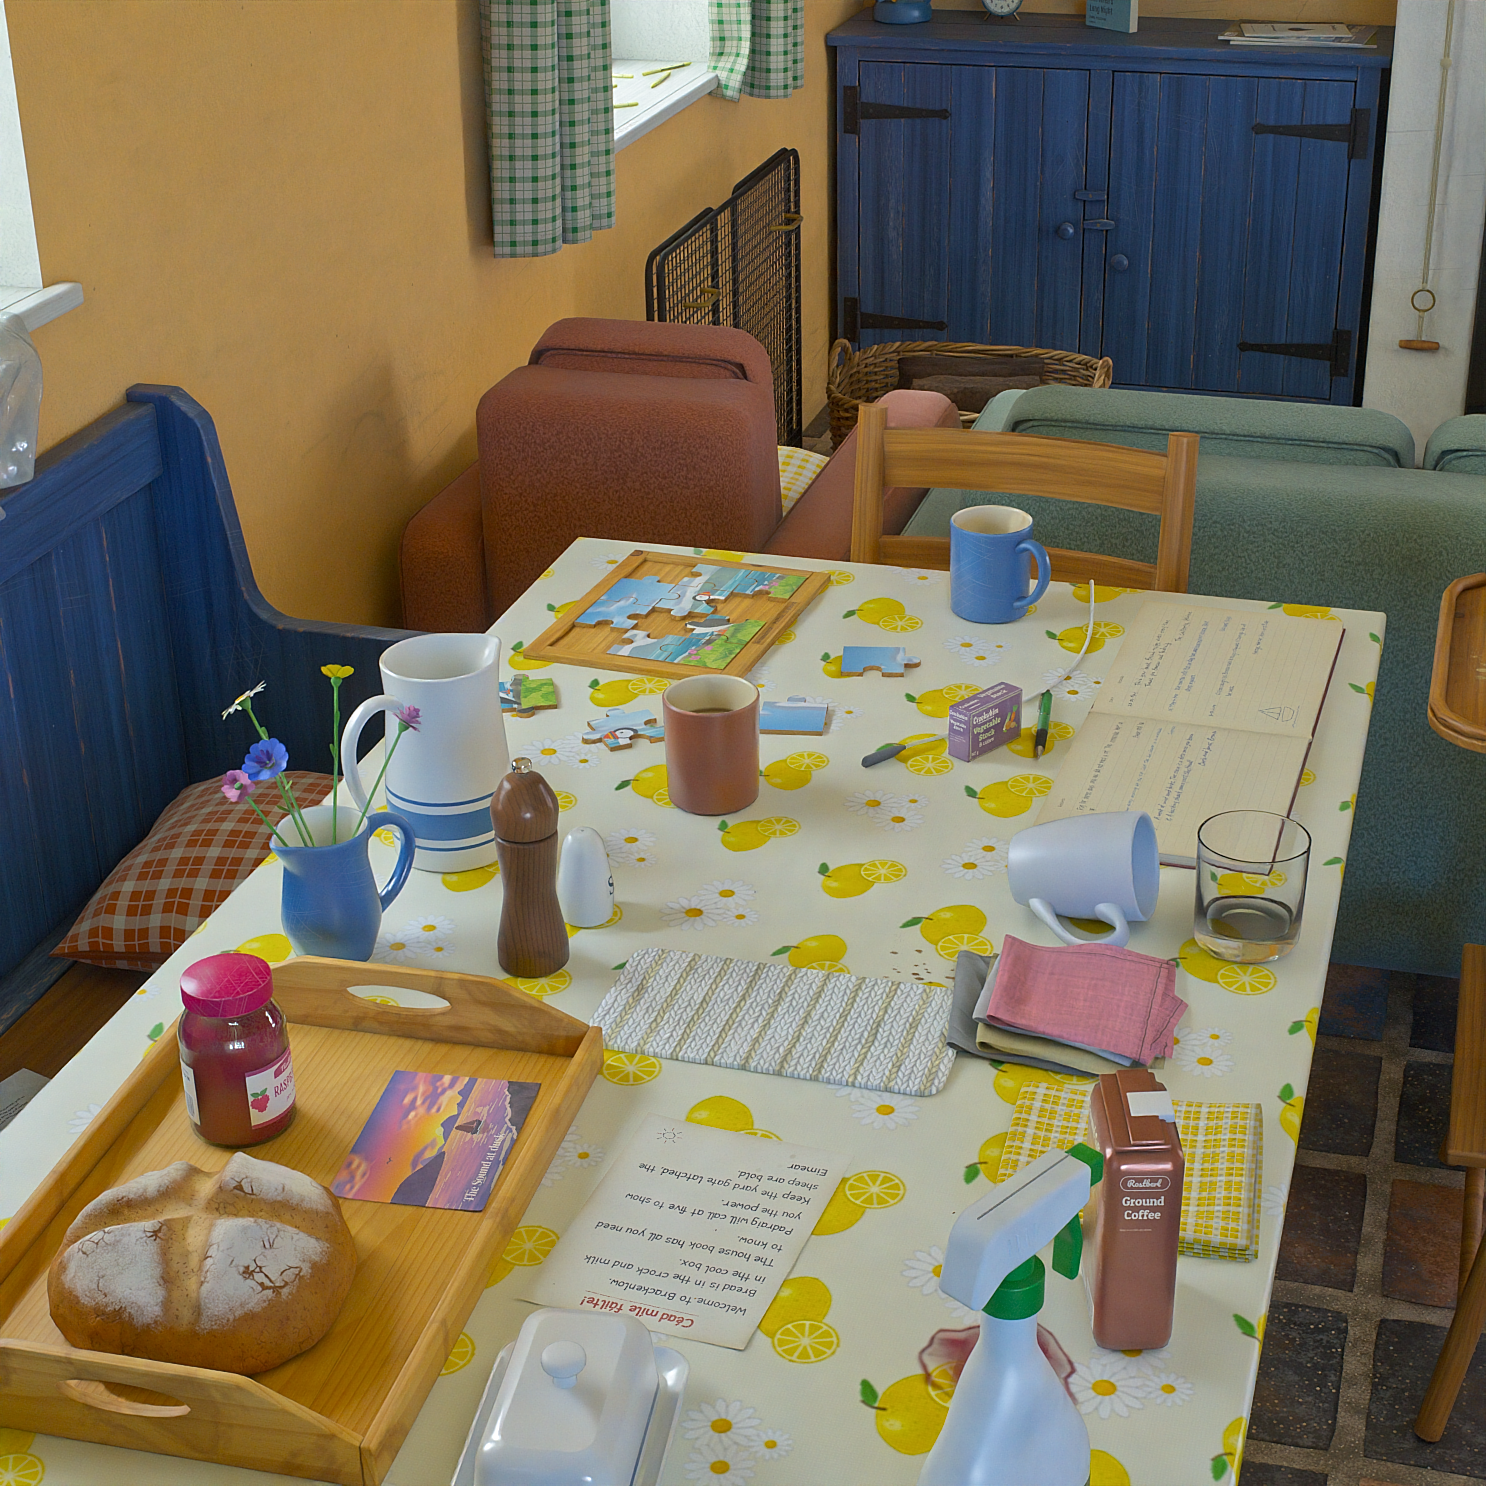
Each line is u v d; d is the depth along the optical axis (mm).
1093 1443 1399
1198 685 2287
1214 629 2402
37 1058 2343
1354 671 2332
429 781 1973
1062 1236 1208
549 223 3475
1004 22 5207
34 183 2421
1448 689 2319
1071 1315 1501
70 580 2522
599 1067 1746
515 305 3663
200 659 2739
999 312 5284
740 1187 1623
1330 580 2833
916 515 3208
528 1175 1601
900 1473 1381
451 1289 1485
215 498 2644
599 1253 1563
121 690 2644
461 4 3355
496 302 3592
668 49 4496
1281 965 1859
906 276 5309
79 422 2549
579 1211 1602
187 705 2770
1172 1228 1425
